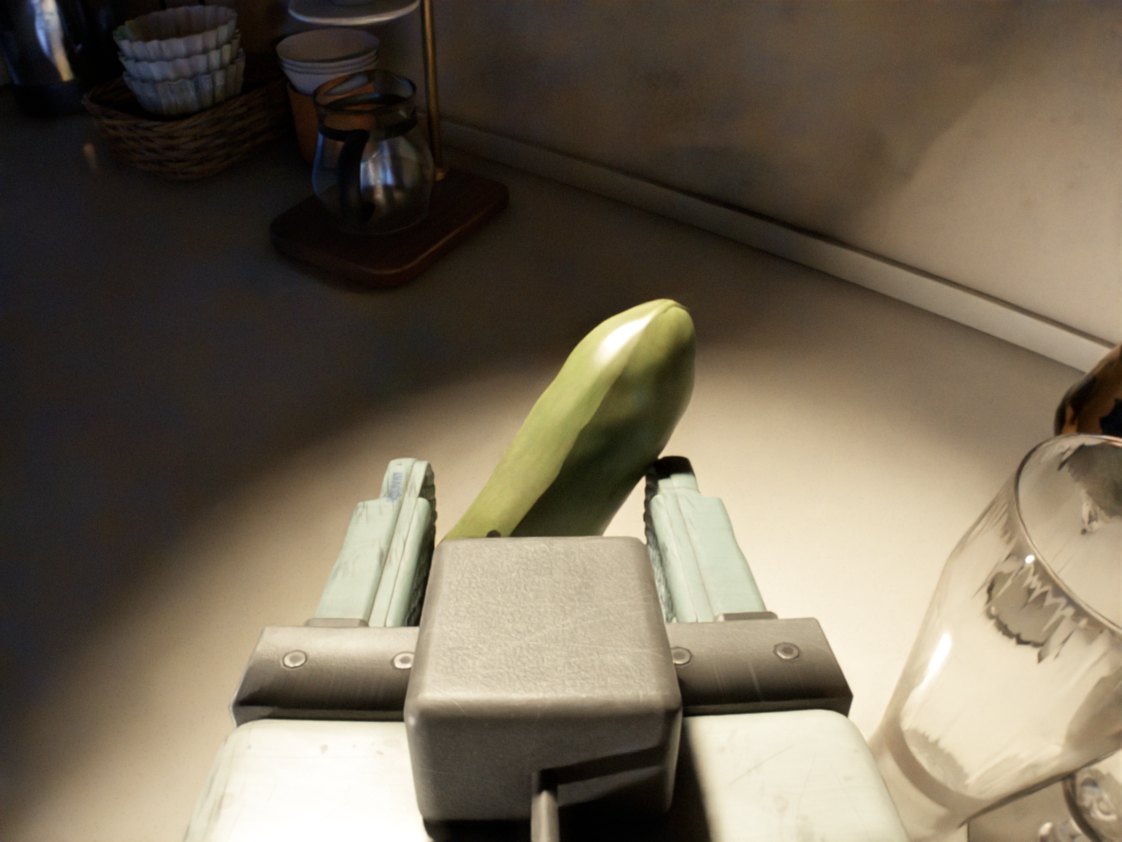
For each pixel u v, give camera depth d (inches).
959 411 21.75
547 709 3.26
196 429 20.30
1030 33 19.27
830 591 17.14
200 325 23.65
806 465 20.02
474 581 4.05
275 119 32.60
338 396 21.44
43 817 12.65
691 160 27.81
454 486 19.16
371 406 21.18
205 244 27.17
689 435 20.73
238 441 20.03
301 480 19.13
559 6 27.04
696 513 6.91
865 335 24.29
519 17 28.21
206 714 14.49
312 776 3.81
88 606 16.11
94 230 27.88
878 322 24.84
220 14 31.68
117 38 28.76
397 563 6.28
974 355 23.74
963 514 18.87
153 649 15.46
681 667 4.62
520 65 29.46
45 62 34.36
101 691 14.66
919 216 24.21
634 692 3.32
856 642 16.17
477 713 3.25
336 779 3.80
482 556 4.26
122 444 19.78
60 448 19.57
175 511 18.22
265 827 3.50
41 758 13.48
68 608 16.03
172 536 17.66
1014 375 23.08
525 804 3.46
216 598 16.49
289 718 4.31
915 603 16.90
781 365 23.02
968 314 24.62
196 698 14.73
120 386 21.46
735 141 26.41
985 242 23.41
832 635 16.29
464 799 3.44
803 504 19.04
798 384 22.40
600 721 3.26
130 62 29.05
